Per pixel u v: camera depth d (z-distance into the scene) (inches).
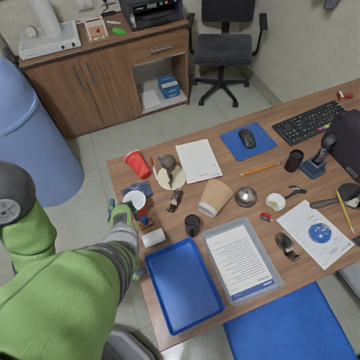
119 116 86.58
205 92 98.35
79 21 74.83
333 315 39.04
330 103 47.34
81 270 7.24
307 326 38.41
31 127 54.54
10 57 70.31
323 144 34.70
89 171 80.35
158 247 34.80
